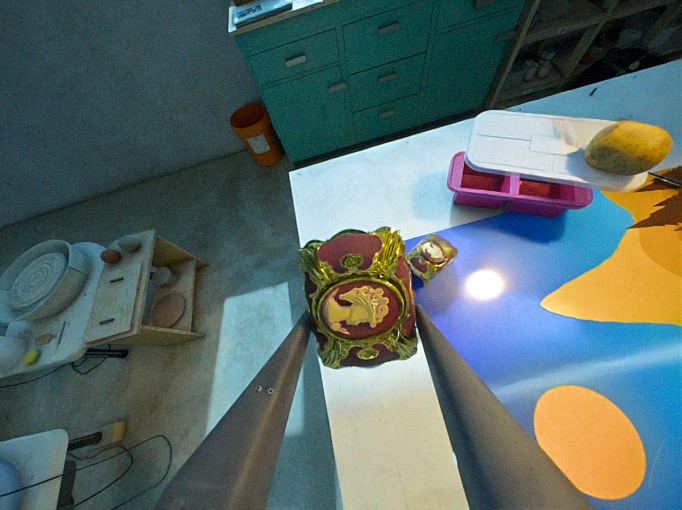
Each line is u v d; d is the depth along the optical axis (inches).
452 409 3.69
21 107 57.43
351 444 15.93
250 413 3.81
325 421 43.45
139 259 45.29
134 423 48.95
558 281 17.96
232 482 2.98
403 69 52.76
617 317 16.31
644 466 13.04
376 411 16.50
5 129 60.66
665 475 12.74
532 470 2.77
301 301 54.34
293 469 41.15
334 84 52.31
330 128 61.95
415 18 44.90
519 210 20.62
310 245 5.85
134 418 49.39
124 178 81.32
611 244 18.44
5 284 44.92
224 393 48.54
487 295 18.41
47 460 33.14
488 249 19.97
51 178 75.31
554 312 17.12
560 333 16.50
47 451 33.59
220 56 57.70
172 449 45.67
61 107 59.39
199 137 74.53
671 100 23.49
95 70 54.64
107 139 68.80
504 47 53.04
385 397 16.77
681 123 22.16
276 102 53.19
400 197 23.96
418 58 51.37
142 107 63.62
